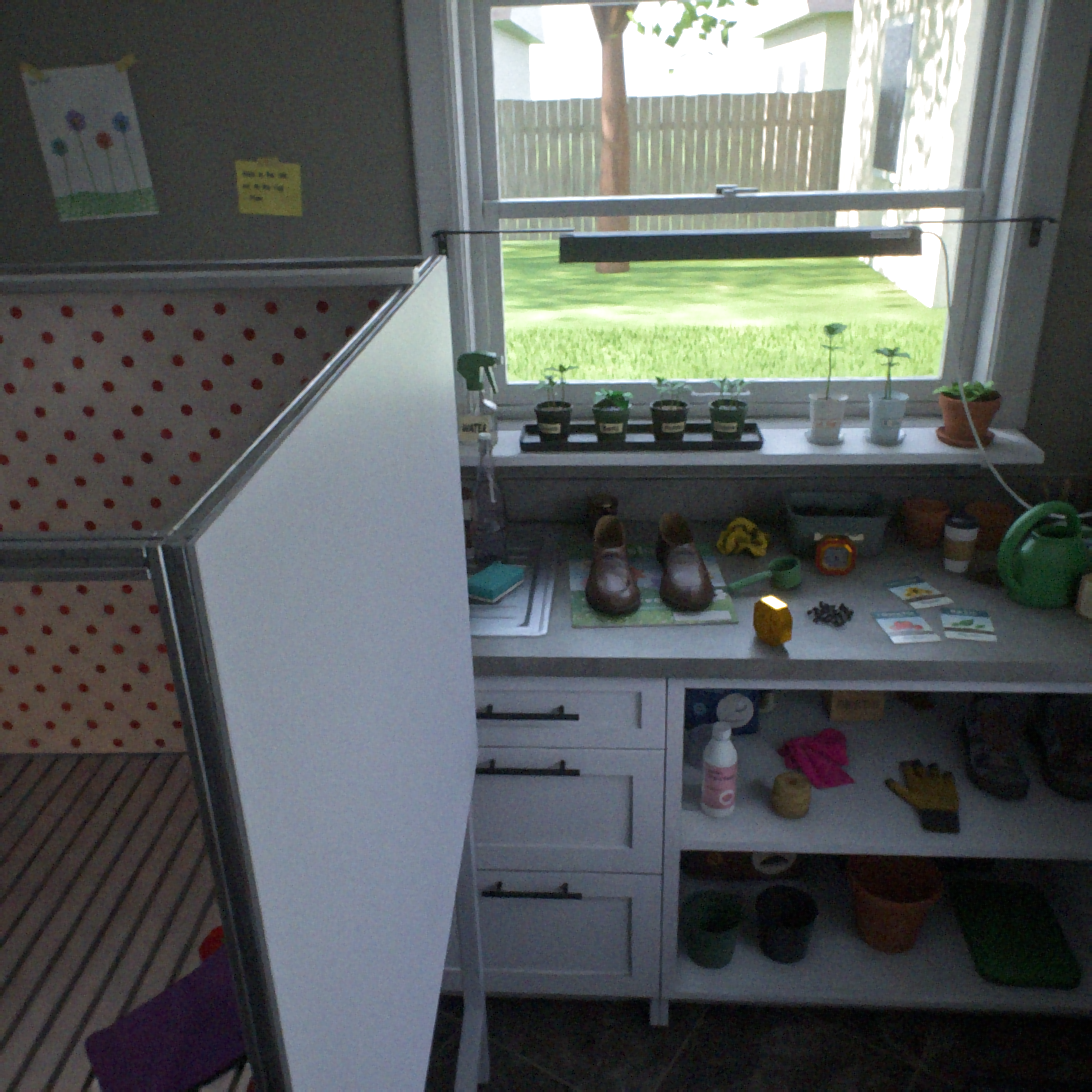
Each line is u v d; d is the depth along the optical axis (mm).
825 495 2159
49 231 2131
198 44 1968
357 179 2049
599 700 1811
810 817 1968
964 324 2177
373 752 904
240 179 2060
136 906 1430
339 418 794
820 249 1915
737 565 2059
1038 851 1873
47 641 1680
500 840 1952
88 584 1635
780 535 2191
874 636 1778
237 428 1520
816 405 2057
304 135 2022
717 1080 2017
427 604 1214
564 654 1749
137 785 1700
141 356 1481
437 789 1277
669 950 2025
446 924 1343
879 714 2256
